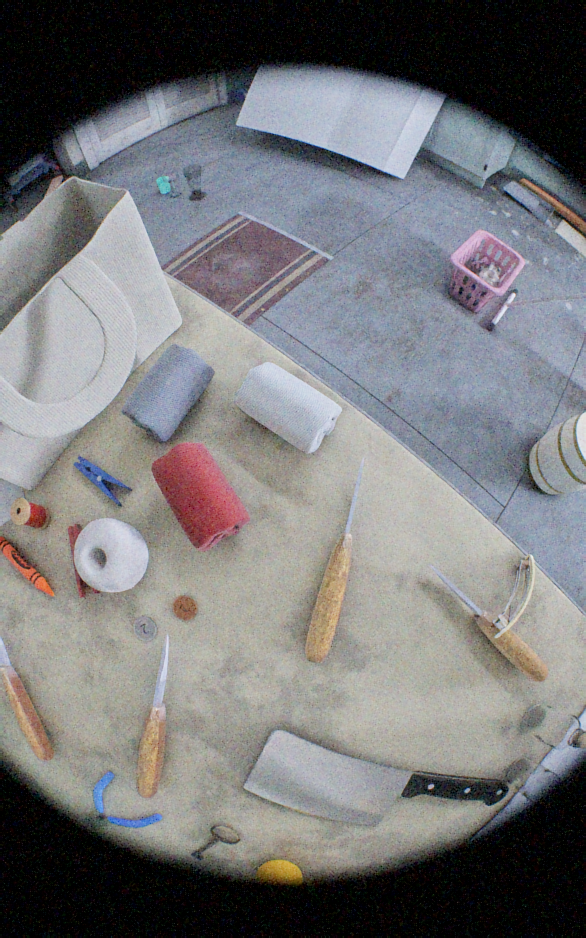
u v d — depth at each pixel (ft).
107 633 1.080
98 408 0.903
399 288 4.961
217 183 5.750
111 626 1.087
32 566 1.133
